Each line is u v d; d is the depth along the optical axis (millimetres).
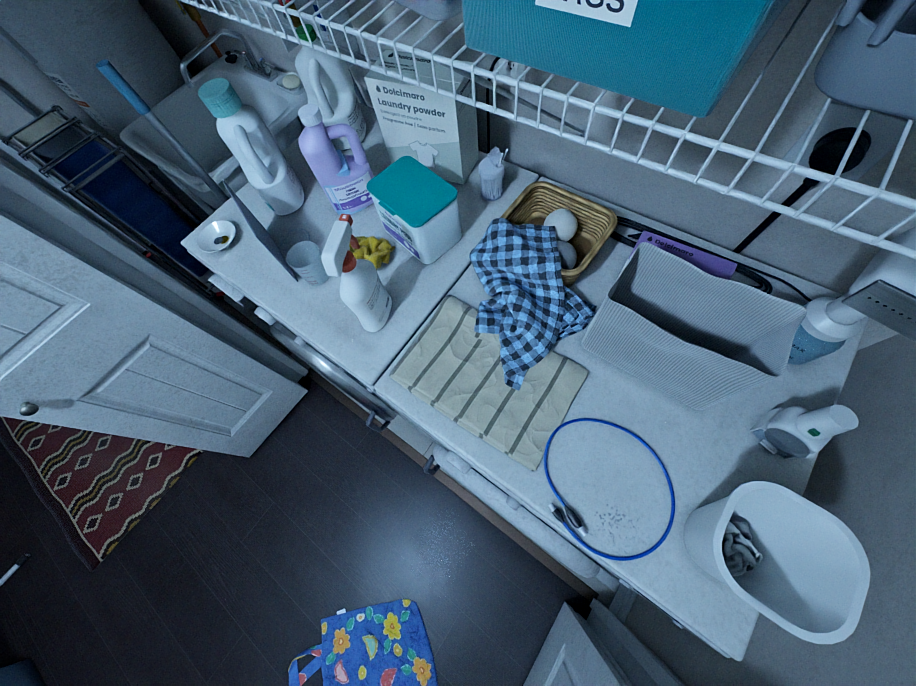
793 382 635
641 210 967
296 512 1580
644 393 658
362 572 1457
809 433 521
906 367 748
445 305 761
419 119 801
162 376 1126
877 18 306
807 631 393
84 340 902
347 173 827
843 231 278
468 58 924
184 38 1756
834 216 717
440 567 1432
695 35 252
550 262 688
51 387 898
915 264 416
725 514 444
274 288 857
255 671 1368
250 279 877
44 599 1562
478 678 1282
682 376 575
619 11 267
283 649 1385
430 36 941
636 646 913
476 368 709
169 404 1198
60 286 810
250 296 887
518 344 697
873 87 258
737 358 621
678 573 546
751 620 515
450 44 924
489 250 744
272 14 1114
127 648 1450
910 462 627
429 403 694
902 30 297
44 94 1723
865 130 594
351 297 650
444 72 741
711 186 309
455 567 1425
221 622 1447
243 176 1340
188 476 1704
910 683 467
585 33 292
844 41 256
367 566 1464
